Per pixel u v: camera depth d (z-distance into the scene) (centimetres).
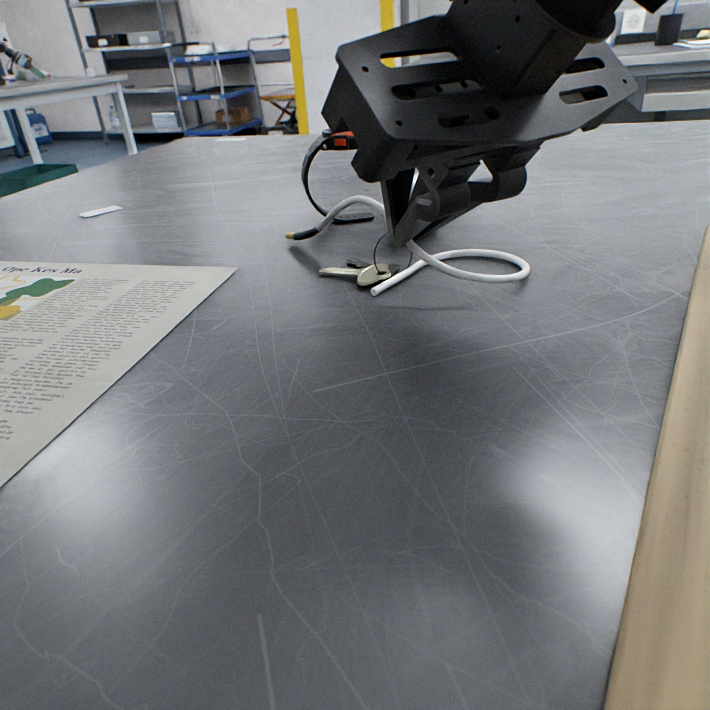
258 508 18.7
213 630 15.0
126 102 691.1
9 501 19.9
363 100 19.4
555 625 14.5
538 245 38.8
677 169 54.0
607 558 16.2
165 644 14.8
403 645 14.3
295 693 13.4
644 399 22.6
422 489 19.0
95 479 20.6
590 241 38.8
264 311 32.4
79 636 15.1
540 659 13.8
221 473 20.4
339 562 16.6
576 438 20.8
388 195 28.8
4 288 38.1
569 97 270.2
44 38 679.1
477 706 12.9
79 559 17.4
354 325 30.1
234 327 30.8
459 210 25.7
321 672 13.8
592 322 28.5
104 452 21.9
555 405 22.6
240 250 42.2
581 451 20.1
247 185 61.1
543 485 18.8
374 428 22.1
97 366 27.9
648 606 13.8
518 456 20.1
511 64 21.2
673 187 48.8
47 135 714.4
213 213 51.9
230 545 17.5
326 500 18.8
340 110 20.7
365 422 22.5
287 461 20.7
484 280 31.3
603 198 47.5
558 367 25.1
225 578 16.4
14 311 34.6
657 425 21.1
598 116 26.8
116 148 650.6
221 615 15.4
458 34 22.7
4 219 54.6
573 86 24.3
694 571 14.6
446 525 17.6
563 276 33.9
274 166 69.3
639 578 14.5
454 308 31.0
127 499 19.6
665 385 23.4
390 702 13.1
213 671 14.0
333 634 14.7
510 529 17.3
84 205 57.7
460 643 14.2
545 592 15.3
